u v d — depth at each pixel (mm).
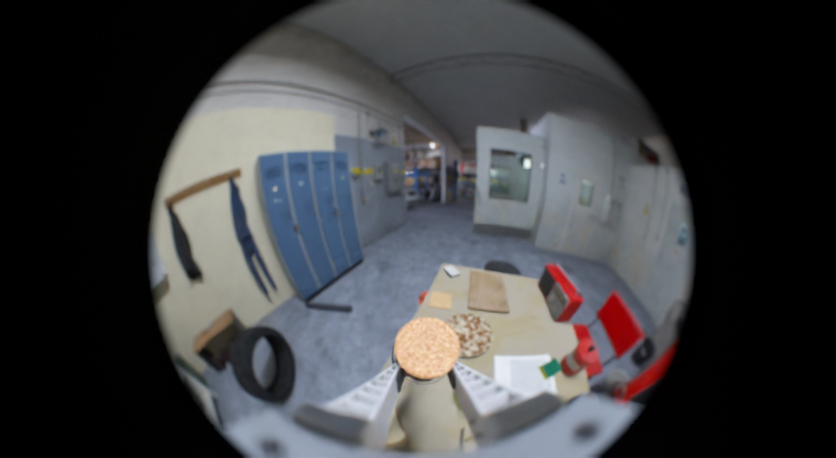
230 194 570
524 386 262
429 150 12019
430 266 2265
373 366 910
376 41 736
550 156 1839
